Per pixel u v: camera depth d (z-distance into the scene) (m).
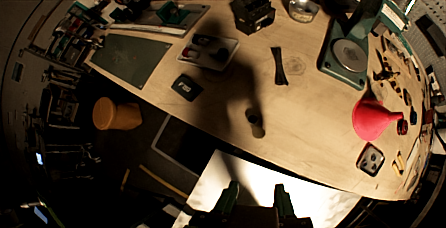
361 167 0.219
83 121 1.656
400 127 0.185
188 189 1.181
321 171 0.243
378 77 0.226
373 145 0.221
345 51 0.236
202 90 0.321
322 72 0.271
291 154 0.263
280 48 0.296
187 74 0.337
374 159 0.208
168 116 1.327
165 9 0.319
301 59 0.288
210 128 0.305
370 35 0.249
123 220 1.274
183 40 0.360
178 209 1.053
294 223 0.074
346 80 0.243
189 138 1.249
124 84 0.380
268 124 0.283
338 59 0.238
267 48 0.308
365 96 0.243
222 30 0.340
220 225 0.080
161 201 1.212
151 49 0.377
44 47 0.686
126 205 1.292
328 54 0.255
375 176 0.191
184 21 0.357
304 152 0.258
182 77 0.318
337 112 0.255
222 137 0.297
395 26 0.054
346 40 0.238
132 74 0.376
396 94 0.214
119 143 1.420
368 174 0.200
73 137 1.700
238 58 0.318
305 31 0.295
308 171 0.250
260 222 0.064
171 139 1.283
